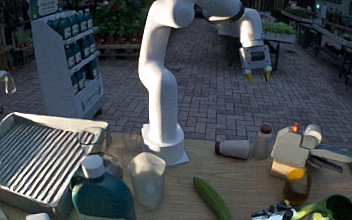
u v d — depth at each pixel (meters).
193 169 0.749
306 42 6.020
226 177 0.715
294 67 4.490
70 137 0.839
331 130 2.497
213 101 3.098
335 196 0.441
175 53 5.022
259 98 3.196
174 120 0.727
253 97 3.225
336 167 0.614
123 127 2.567
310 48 5.858
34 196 0.580
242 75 3.953
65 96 2.164
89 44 2.378
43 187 0.637
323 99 3.228
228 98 3.180
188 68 4.185
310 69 4.454
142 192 0.662
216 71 4.077
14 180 0.629
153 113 0.706
